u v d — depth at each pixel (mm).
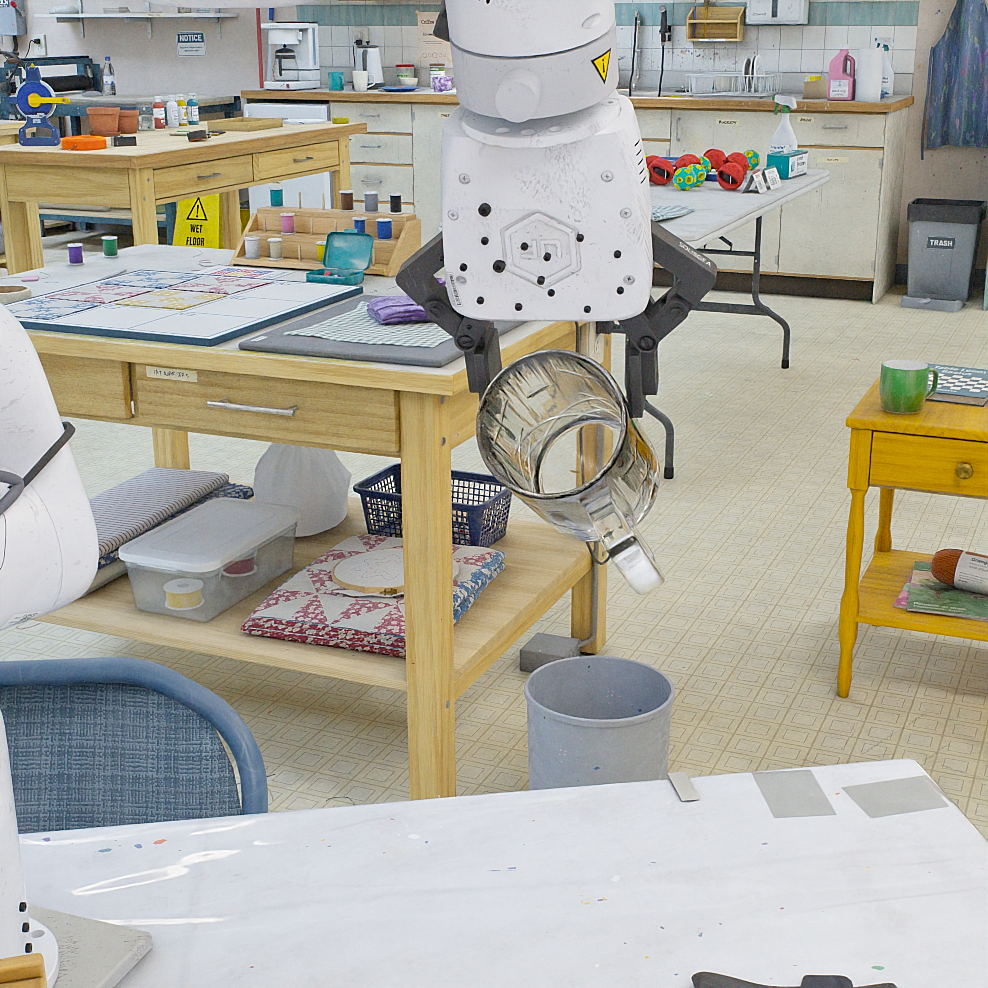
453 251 711
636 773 2278
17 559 827
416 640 2347
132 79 8763
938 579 2978
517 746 2741
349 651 2499
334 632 2506
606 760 2256
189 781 1219
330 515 3039
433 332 2356
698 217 4246
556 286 710
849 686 2923
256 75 8426
